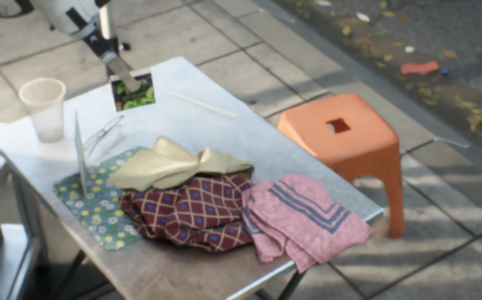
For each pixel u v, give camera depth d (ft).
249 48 10.447
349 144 7.241
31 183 5.774
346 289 7.415
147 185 5.652
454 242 7.849
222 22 10.933
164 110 6.406
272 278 5.132
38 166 5.909
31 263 7.119
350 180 7.271
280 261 5.198
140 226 5.406
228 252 5.259
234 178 5.721
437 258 7.702
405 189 8.422
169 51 10.404
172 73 6.790
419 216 8.121
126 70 5.586
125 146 6.075
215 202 5.468
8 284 6.827
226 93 6.572
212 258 5.221
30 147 6.073
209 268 5.157
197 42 10.559
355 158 7.166
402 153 8.863
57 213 5.544
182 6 11.276
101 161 5.947
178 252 5.262
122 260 5.213
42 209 8.227
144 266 5.173
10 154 6.013
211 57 10.292
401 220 7.825
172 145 5.985
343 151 7.165
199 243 5.272
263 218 5.314
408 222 8.059
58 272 7.590
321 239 5.253
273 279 5.144
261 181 5.772
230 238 5.244
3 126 6.679
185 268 5.158
